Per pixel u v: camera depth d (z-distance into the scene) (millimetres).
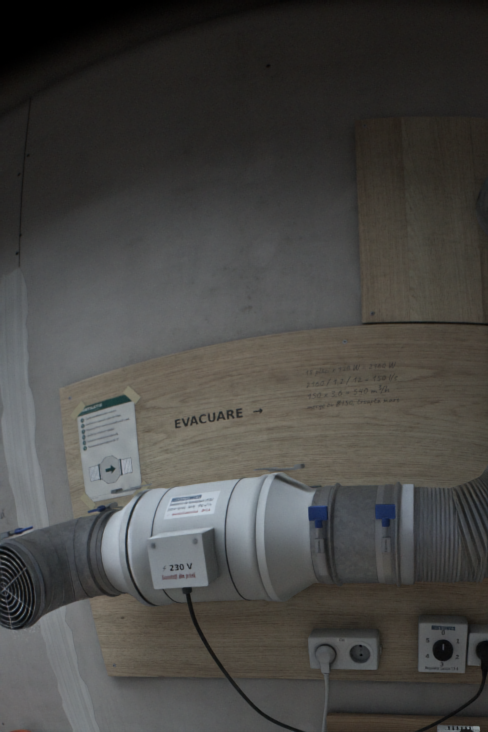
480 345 638
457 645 872
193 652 994
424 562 659
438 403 701
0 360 684
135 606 953
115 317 652
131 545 653
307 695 1036
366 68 345
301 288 624
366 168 473
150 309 646
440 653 864
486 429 713
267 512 626
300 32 289
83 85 317
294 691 1035
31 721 1192
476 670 942
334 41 305
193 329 670
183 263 596
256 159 474
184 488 674
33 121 351
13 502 864
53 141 397
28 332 656
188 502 646
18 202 474
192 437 766
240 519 631
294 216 544
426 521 627
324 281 614
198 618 953
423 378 681
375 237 551
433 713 1023
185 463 792
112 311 645
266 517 625
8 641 1061
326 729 1074
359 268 597
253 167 484
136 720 1131
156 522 647
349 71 351
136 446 776
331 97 390
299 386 707
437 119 400
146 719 1125
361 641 890
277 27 278
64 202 494
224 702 1071
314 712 1056
